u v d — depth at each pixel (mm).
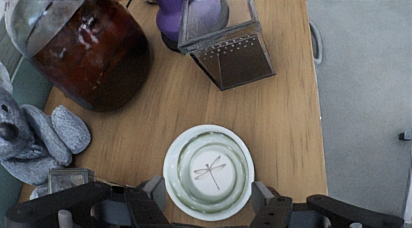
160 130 198
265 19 313
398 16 1384
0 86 72
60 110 146
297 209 78
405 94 984
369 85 1063
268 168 166
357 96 1029
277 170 164
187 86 242
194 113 214
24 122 88
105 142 178
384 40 1260
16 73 147
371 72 1117
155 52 289
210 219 113
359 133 886
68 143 136
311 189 148
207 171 158
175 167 155
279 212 61
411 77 1047
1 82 75
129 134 191
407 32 1274
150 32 325
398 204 597
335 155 827
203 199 136
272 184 155
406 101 955
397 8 1440
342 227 57
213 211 124
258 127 199
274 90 229
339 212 64
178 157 163
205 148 176
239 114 211
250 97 225
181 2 258
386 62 1146
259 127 198
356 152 821
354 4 1528
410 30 1281
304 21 300
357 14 1453
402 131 848
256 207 96
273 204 76
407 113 908
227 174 157
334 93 1062
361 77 1106
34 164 76
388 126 882
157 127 201
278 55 263
